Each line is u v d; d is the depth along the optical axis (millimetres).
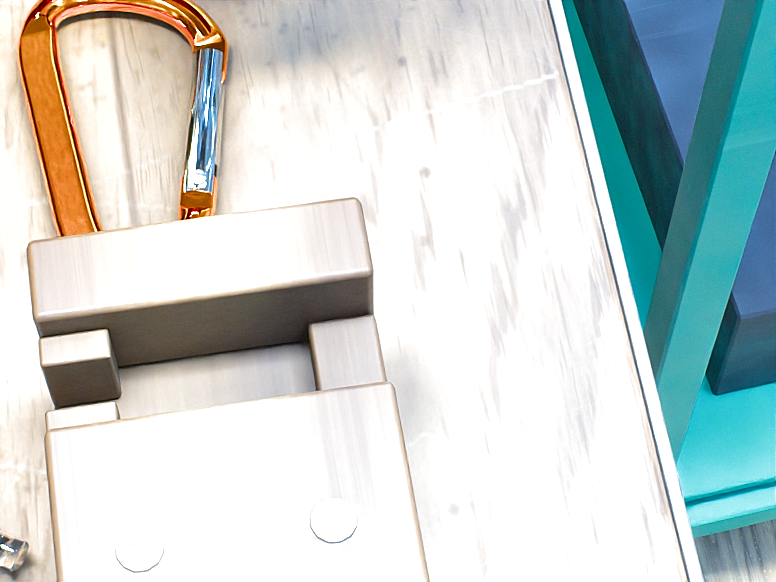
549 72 470
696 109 1186
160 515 352
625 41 1233
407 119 464
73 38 474
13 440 428
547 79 469
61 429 360
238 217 379
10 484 423
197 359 392
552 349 438
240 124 464
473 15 477
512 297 443
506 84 469
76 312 370
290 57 472
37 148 454
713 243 880
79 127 463
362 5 479
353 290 378
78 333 375
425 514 420
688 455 1196
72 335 374
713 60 792
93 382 380
